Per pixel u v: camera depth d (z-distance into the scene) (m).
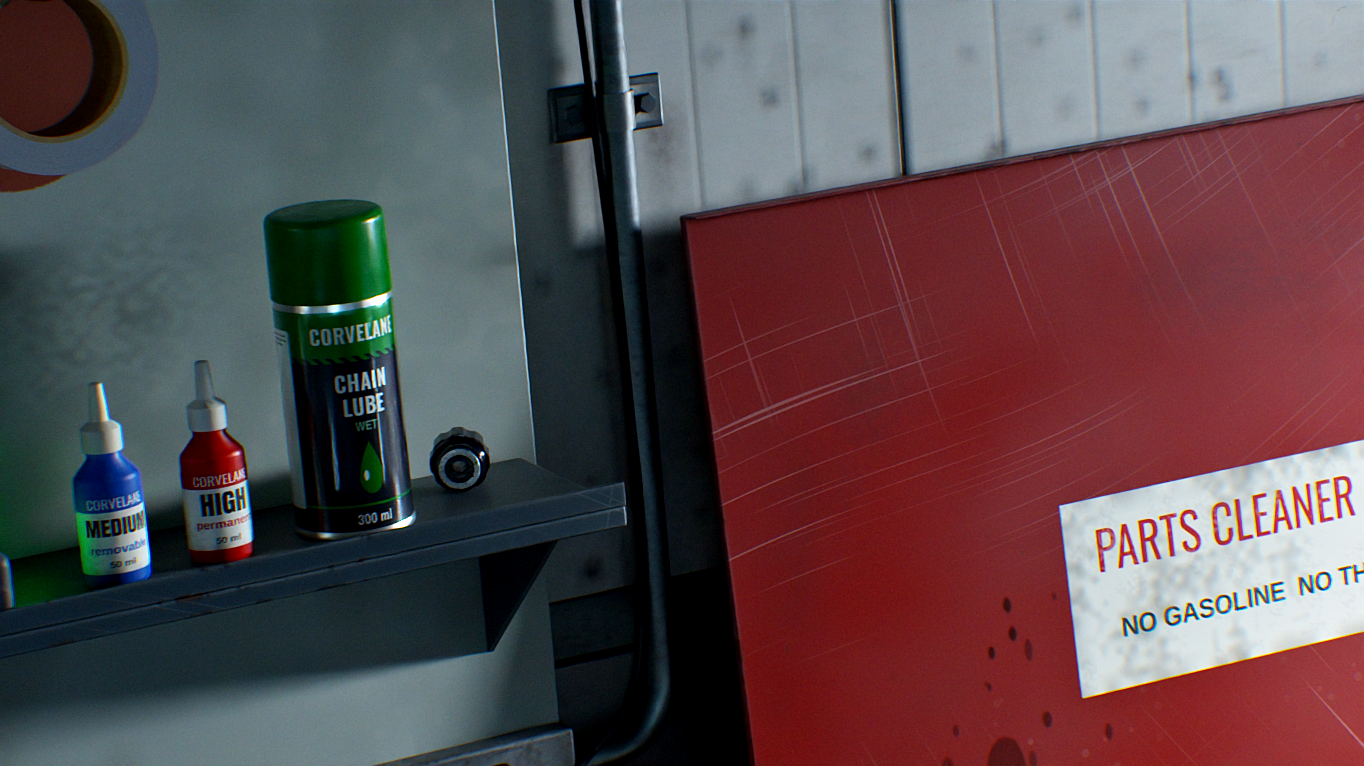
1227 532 2.477
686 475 2.391
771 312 2.331
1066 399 2.421
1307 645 2.510
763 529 2.339
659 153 2.345
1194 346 2.458
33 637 2.043
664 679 2.379
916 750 2.394
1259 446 2.484
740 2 2.351
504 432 2.295
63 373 2.171
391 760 2.300
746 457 2.331
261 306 2.215
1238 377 2.473
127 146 2.164
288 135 2.204
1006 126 2.446
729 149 2.365
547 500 2.159
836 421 2.354
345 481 2.150
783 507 2.343
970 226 2.384
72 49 2.141
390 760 2.299
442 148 2.246
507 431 2.295
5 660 2.185
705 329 2.313
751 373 2.328
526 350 2.329
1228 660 2.485
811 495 2.351
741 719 2.438
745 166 2.371
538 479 2.249
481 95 2.251
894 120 2.411
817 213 2.339
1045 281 2.409
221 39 2.177
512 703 2.328
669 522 2.391
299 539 2.167
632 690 2.361
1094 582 2.439
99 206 2.163
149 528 2.209
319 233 2.118
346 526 2.156
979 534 2.402
